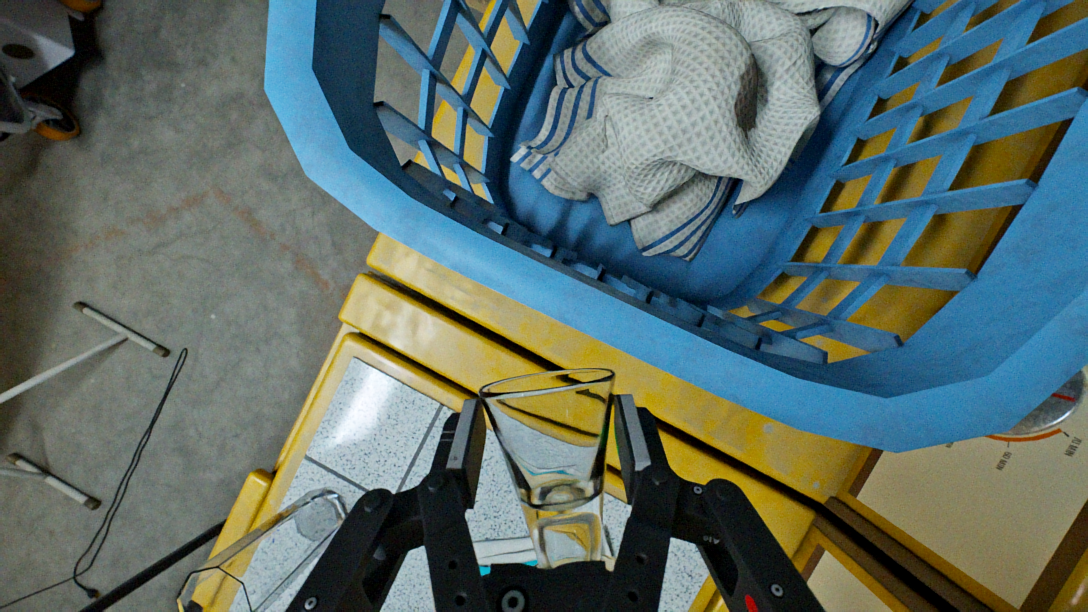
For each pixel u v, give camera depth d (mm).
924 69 317
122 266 1466
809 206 379
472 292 437
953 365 176
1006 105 394
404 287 485
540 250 266
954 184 399
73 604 1518
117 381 1480
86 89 1457
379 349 448
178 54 1429
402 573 446
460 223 179
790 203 403
